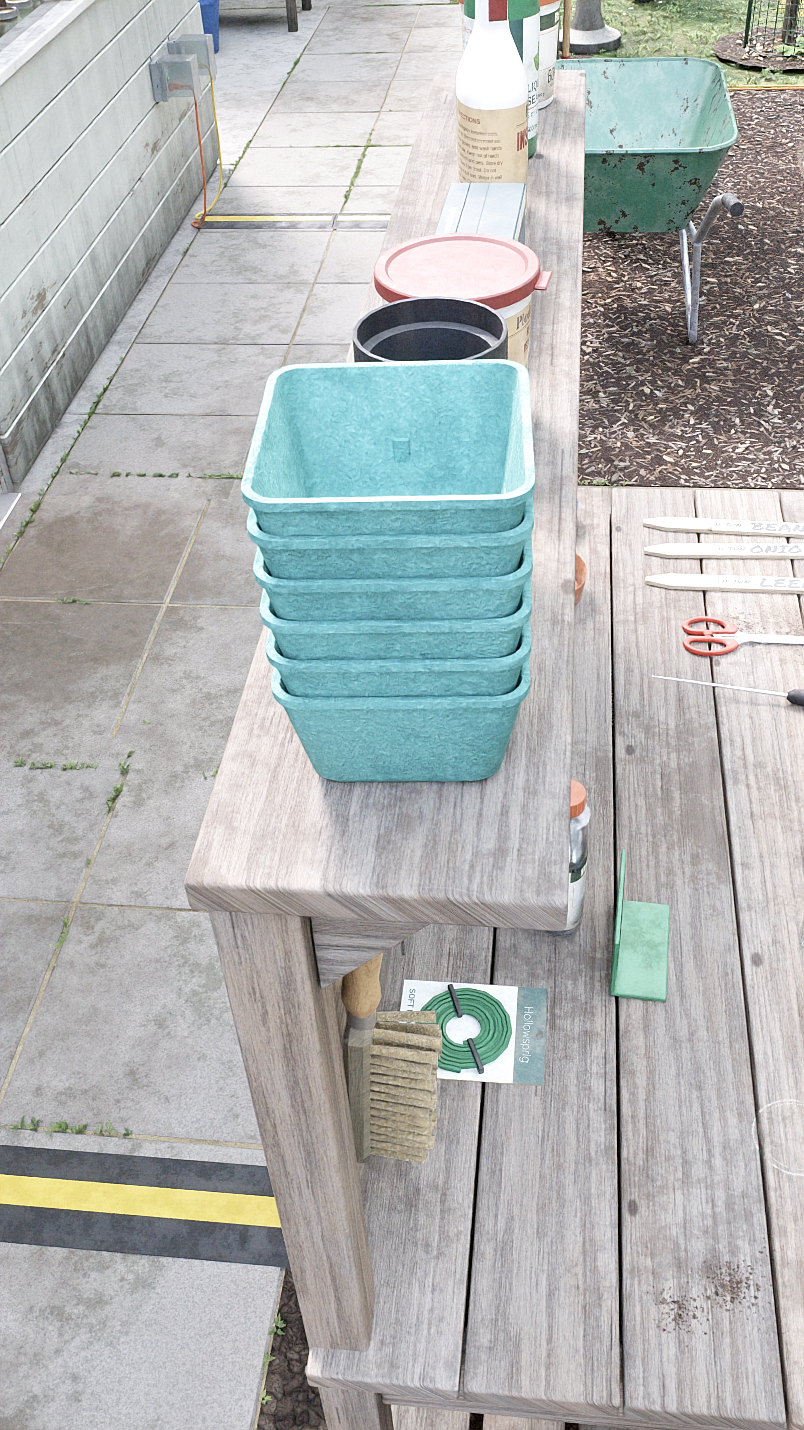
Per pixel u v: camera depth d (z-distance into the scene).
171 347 3.972
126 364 3.900
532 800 0.598
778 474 3.275
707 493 1.766
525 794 0.601
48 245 3.483
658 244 4.386
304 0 6.871
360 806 0.601
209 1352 1.725
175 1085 2.032
